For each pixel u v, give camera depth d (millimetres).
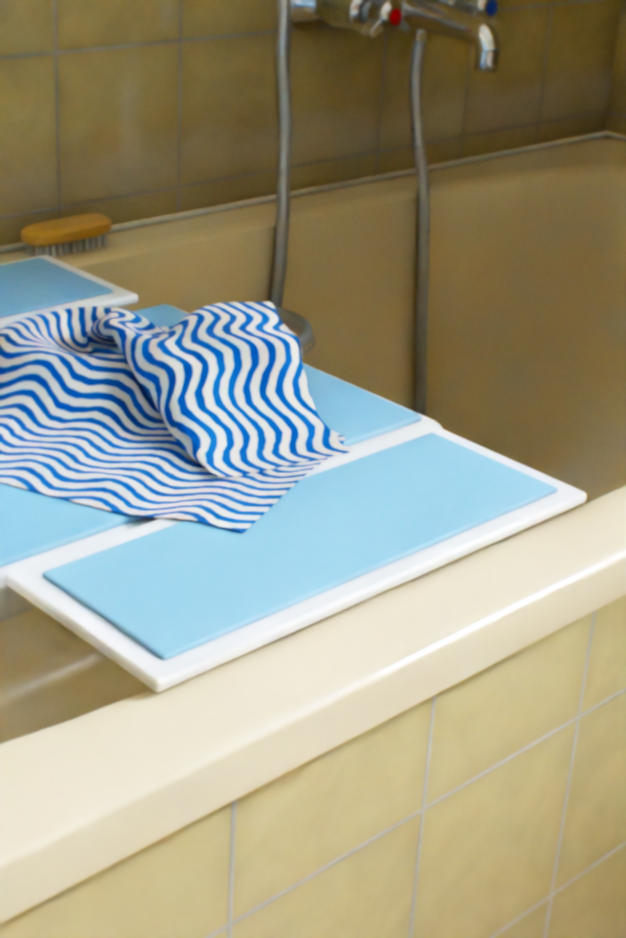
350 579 856
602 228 1876
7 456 993
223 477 982
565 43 1919
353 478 975
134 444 1022
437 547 900
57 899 681
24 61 1380
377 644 815
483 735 895
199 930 765
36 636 1485
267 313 1121
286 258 1572
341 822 821
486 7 1597
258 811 764
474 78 1821
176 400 1031
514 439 1913
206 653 780
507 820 953
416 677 812
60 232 1403
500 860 965
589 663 956
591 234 1874
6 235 1433
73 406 1057
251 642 794
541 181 1820
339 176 1718
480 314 1830
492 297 1833
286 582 846
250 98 1585
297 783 779
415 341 1772
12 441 1016
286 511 927
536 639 887
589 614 933
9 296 1268
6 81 1374
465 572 894
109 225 1444
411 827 874
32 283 1302
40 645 1488
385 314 1725
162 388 1041
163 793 697
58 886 669
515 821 961
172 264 1487
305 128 1655
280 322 1110
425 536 905
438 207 1730
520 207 1812
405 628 832
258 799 761
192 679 776
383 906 883
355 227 1651
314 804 797
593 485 1930
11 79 1377
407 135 1774
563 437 1938
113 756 712
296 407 1057
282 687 772
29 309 1244
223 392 1039
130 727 734
